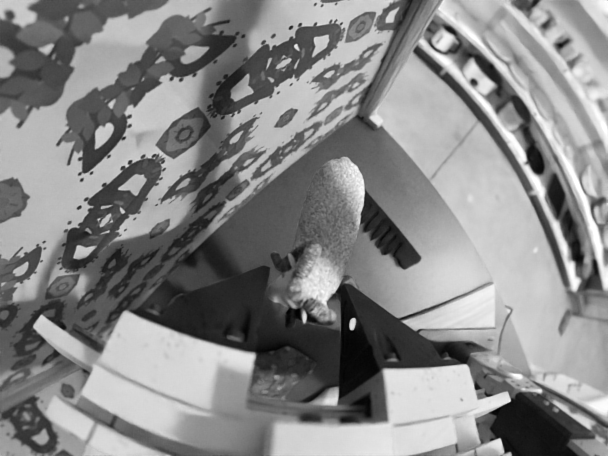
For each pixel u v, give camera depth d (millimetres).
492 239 1292
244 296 91
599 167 769
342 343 104
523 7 511
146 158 117
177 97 98
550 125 873
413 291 352
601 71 448
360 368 80
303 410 62
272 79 143
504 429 122
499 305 353
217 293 87
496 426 136
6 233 52
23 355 102
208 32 75
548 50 553
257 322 77
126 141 93
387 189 363
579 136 826
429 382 60
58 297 119
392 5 126
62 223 87
